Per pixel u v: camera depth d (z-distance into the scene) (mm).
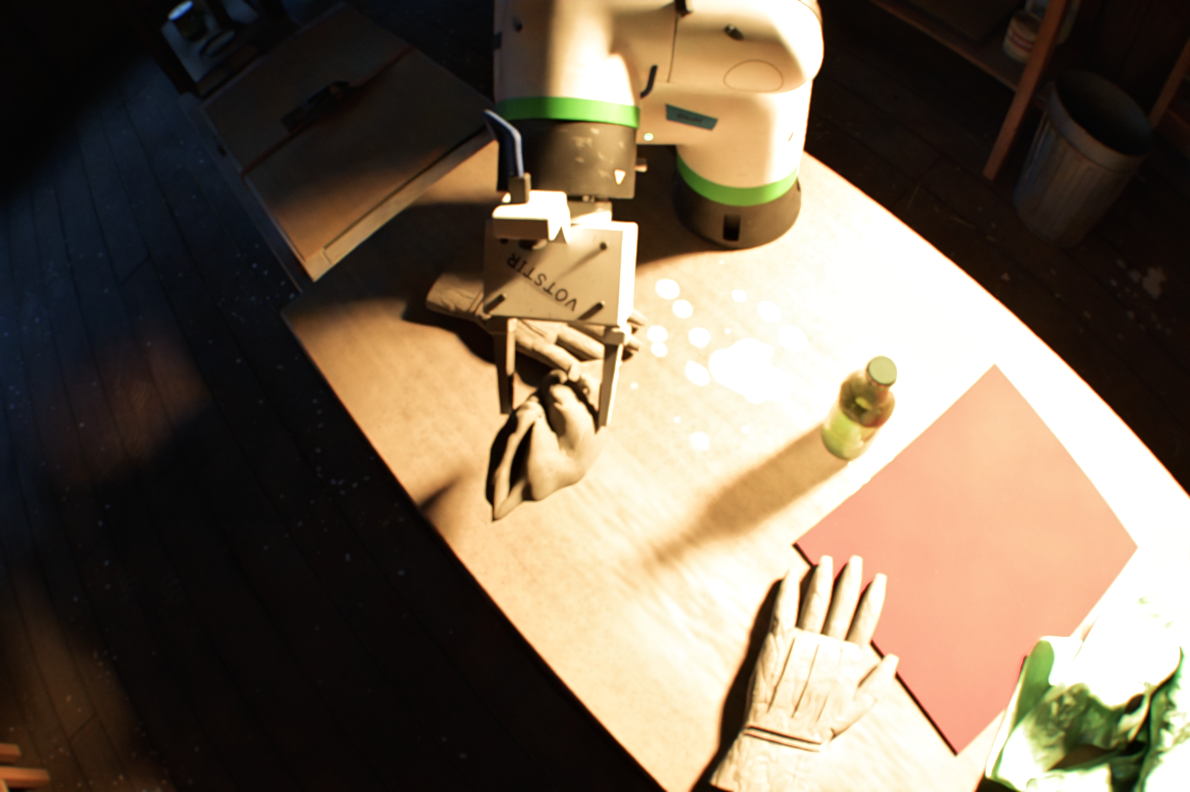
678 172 736
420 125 1365
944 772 495
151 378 1755
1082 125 1394
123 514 1582
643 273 754
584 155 439
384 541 1462
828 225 749
